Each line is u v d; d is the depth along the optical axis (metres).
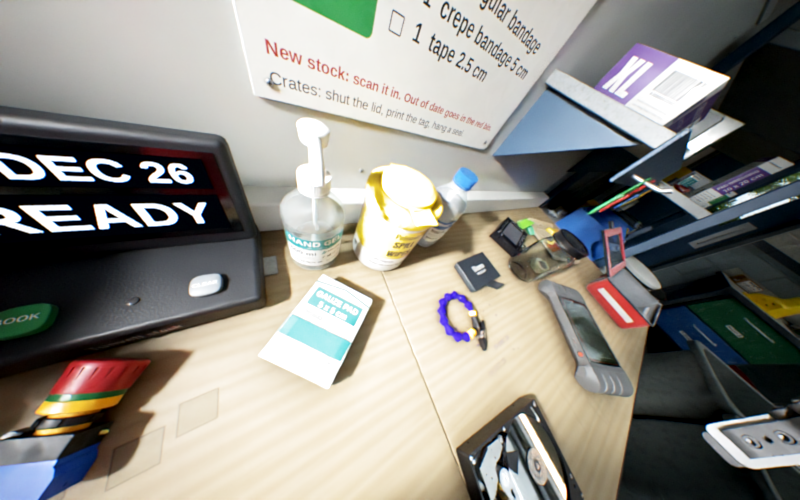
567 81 0.286
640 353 0.491
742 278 1.633
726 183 0.672
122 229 0.168
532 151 0.354
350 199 0.309
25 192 0.130
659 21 0.303
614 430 0.322
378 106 0.229
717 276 1.727
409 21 0.177
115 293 0.163
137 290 0.169
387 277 0.320
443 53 0.211
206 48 0.145
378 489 0.179
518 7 0.203
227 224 0.209
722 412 0.514
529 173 0.591
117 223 0.164
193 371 0.176
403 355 0.257
